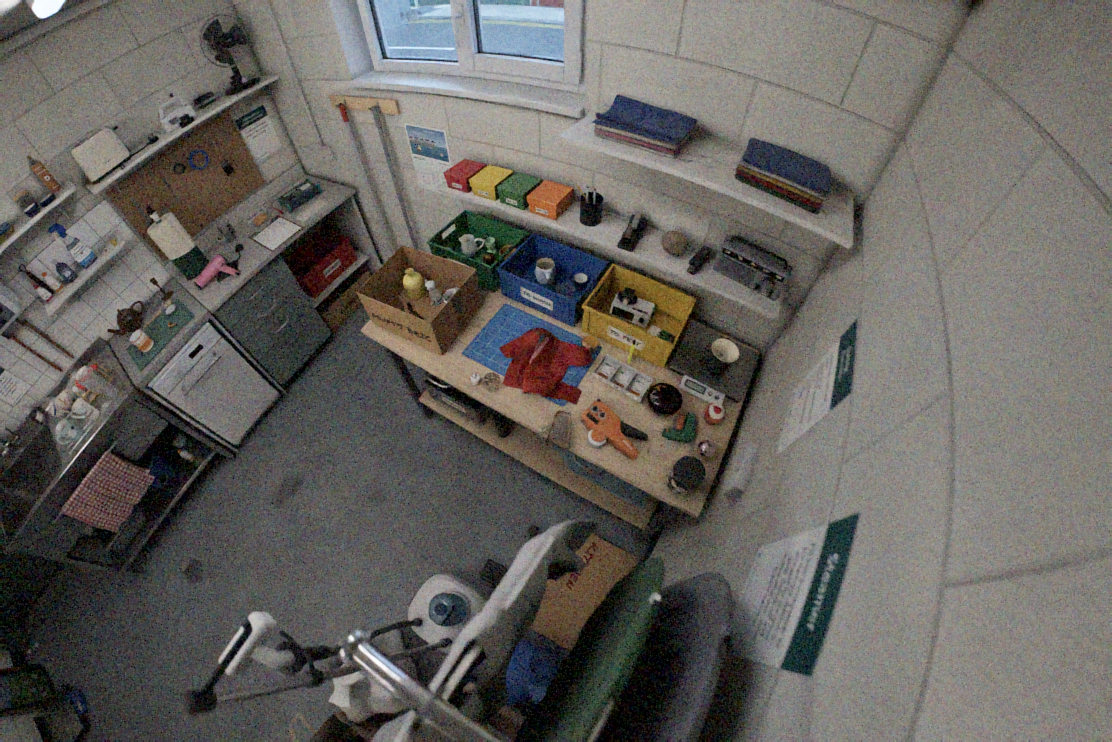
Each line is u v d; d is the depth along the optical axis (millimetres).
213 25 1242
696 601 542
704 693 357
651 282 1501
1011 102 296
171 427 2108
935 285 419
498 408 1395
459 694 865
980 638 171
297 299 2186
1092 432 147
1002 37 318
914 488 326
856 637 298
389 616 1768
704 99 921
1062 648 114
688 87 917
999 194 308
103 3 883
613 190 1338
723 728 409
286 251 2499
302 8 1237
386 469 2179
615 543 1948
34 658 1401
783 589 495
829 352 773
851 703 250
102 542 1580
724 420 1345
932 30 490
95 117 1116
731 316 1477
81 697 1335
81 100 1029
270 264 1911
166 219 1529
